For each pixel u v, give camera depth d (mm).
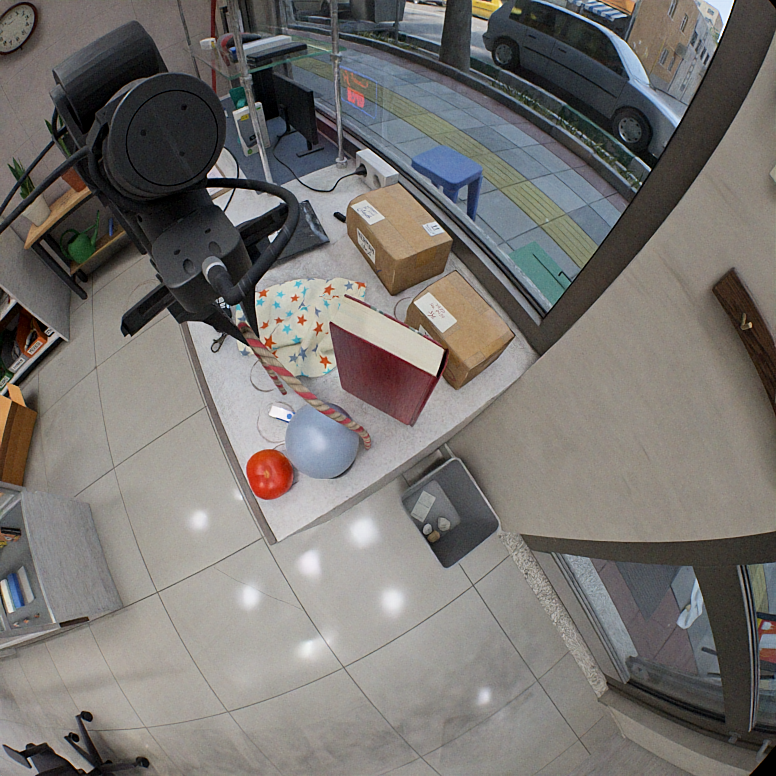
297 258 662
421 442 519
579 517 558
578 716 720
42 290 1202
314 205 730
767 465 144
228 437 516
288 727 772
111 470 1146
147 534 1055
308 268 651
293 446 356
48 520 758
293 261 658
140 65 97
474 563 1061
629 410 349
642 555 476
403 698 847
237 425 524
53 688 575
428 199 670
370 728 786
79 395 1276
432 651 928
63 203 1027
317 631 959
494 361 575
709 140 130
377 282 637
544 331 538
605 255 344
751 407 163
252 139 796
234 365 566
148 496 1117
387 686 870
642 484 361
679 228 187
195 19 795
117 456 1172
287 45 486
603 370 370
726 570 246
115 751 502
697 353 220
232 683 839
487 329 496
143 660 820
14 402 1153
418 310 512
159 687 775
